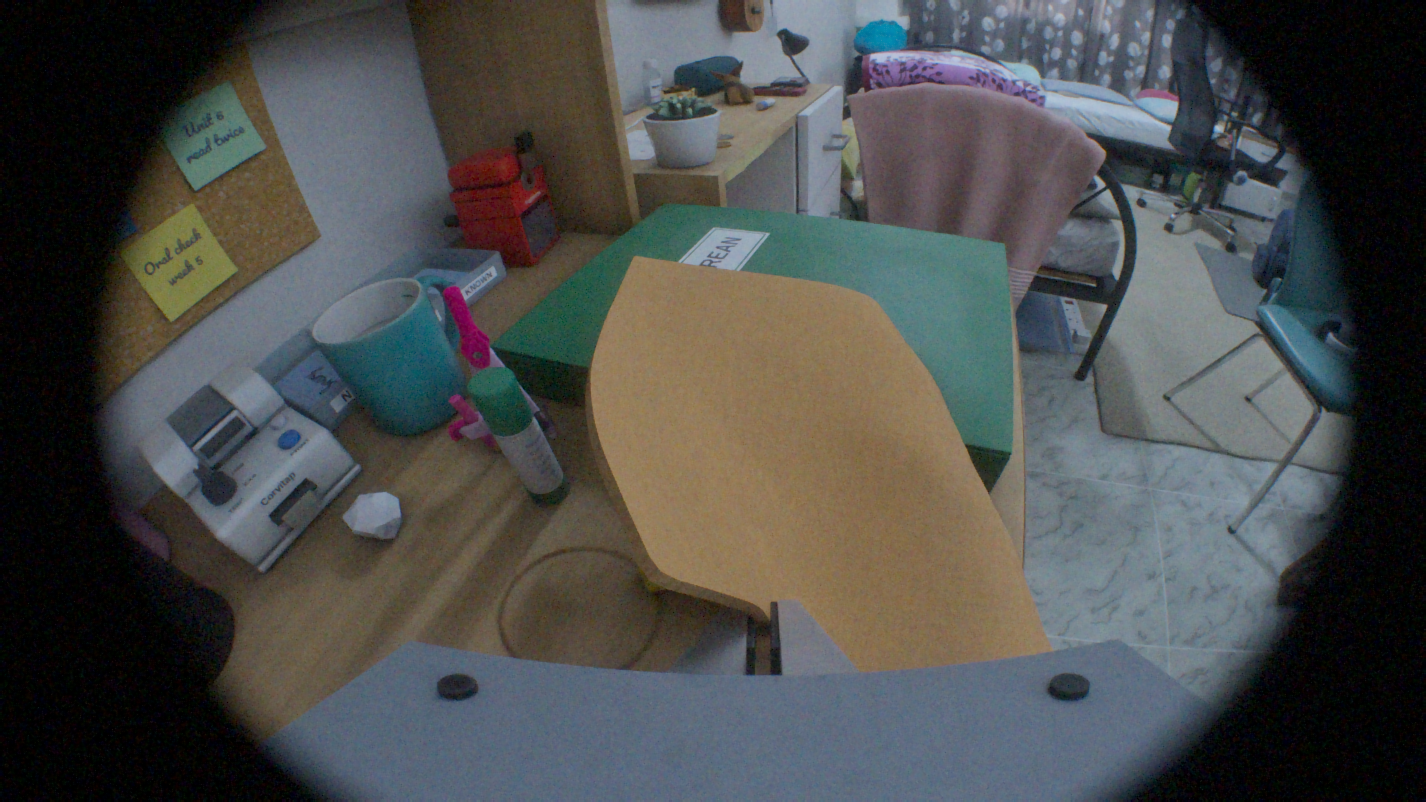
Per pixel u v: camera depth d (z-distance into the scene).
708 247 0.429
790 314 0.262
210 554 0.253
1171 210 2.359
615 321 0.235
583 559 0.261
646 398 0.200
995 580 0.186
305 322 0.439
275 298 0.400
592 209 0.544
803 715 0.062
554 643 0.223
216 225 0.312
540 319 0.363
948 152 1.052
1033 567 0.936
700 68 0.868
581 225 0.565
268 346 0.403
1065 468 1.121
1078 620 0.828
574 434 0.332
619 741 0.056
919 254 0.405
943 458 0.216
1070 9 2.562
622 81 0.849
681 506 0.151
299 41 0.329
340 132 0.414
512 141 0.508
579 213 0.553
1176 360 1.378
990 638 0.170
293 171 0.381
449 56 0.446
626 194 0.518
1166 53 2.478
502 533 0.274
